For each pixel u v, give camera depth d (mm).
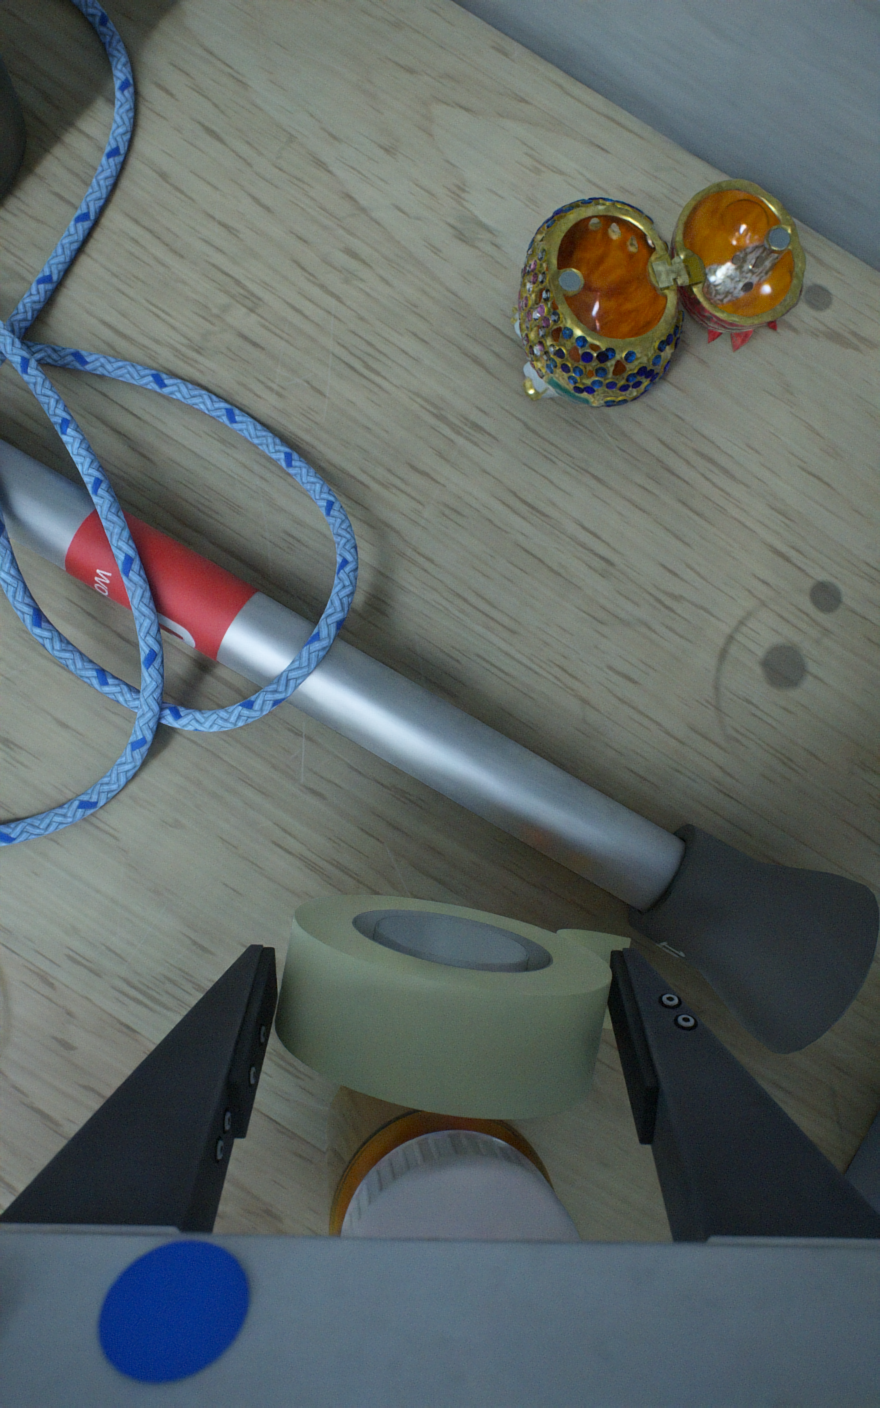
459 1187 147
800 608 257
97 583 220
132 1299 85
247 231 260
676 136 293
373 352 257
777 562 259
